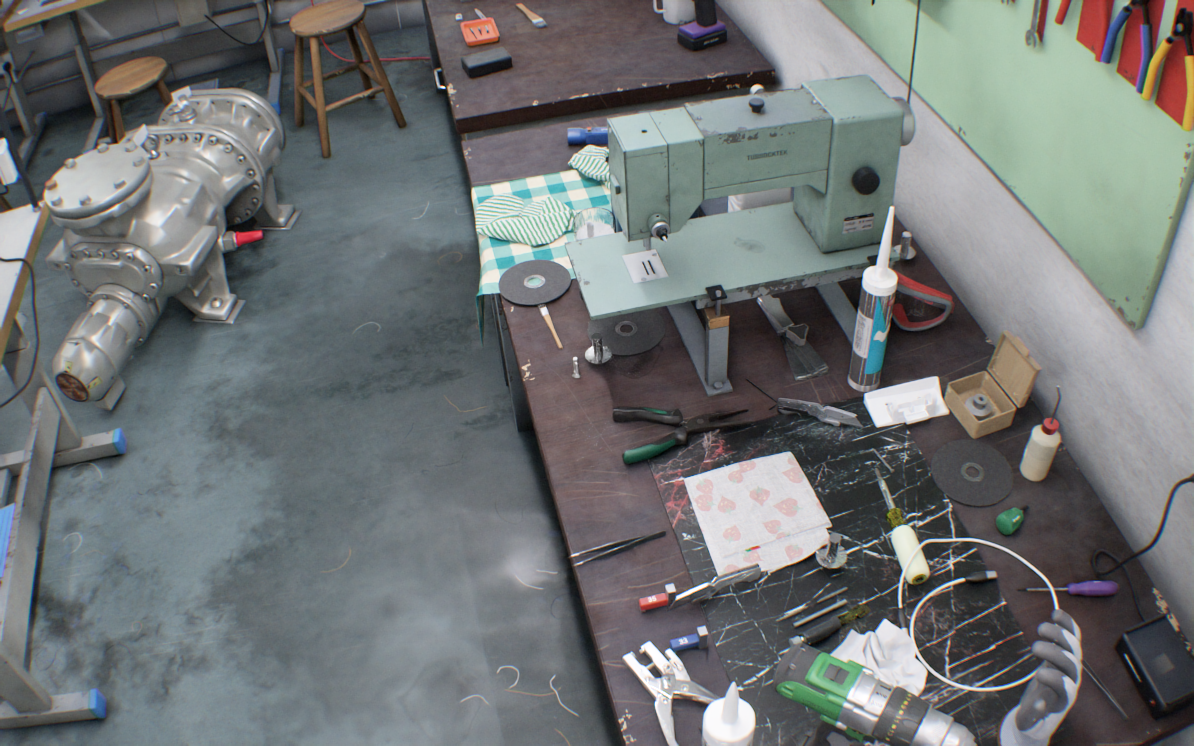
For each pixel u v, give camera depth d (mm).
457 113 2191
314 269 3217
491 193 1943
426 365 2852
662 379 1548
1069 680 905
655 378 1551
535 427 1500
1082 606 1192
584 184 1947
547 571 2318
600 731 2012
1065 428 1418
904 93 1714
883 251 1342
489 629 2211
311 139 3847
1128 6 988
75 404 2818
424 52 4346
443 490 2515
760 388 1522
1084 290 1302
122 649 2183
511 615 2236
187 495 2537
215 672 2139
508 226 1816
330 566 2356
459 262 3189
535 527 2416
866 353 1451
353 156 3720
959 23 1432
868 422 1454
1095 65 1127
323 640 2202
